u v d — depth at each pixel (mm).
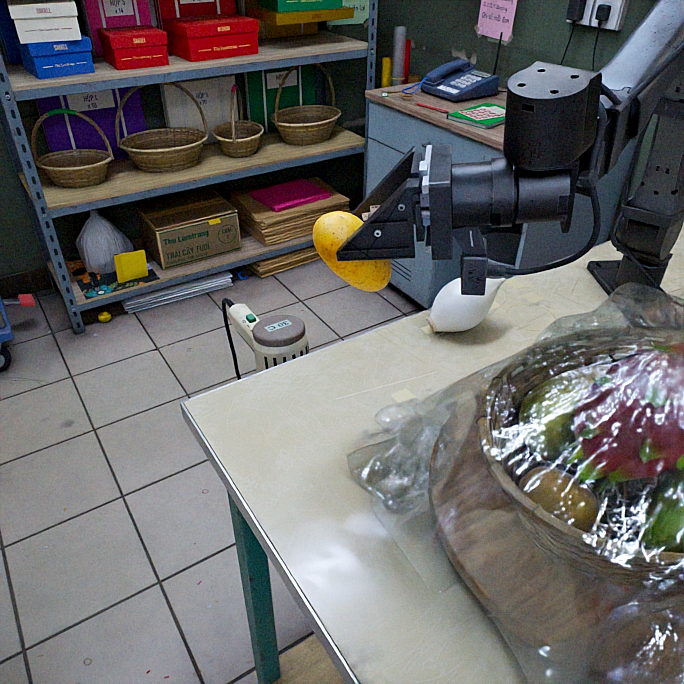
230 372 2038
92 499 1599
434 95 2094
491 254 2198
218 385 1983
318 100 2703
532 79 462
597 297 900
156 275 2309
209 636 1302
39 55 1753
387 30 2639
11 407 1889
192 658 1265
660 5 572
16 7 1674
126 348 2145
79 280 2275
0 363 2007
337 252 547
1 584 1398
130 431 1807
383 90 2147
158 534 1511
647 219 784
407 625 487
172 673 1238
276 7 2101
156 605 1359
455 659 466
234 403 703
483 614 495
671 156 729
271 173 2776
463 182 510
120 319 2294
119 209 2472
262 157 2324
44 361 2081
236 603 1364
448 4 2295
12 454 1728
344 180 3025
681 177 740
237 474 616
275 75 2467
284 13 2076
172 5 2113
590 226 1920
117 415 1863
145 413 1871
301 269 2619
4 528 1523
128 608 1352
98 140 2224
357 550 544
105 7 1993
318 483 607
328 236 552
